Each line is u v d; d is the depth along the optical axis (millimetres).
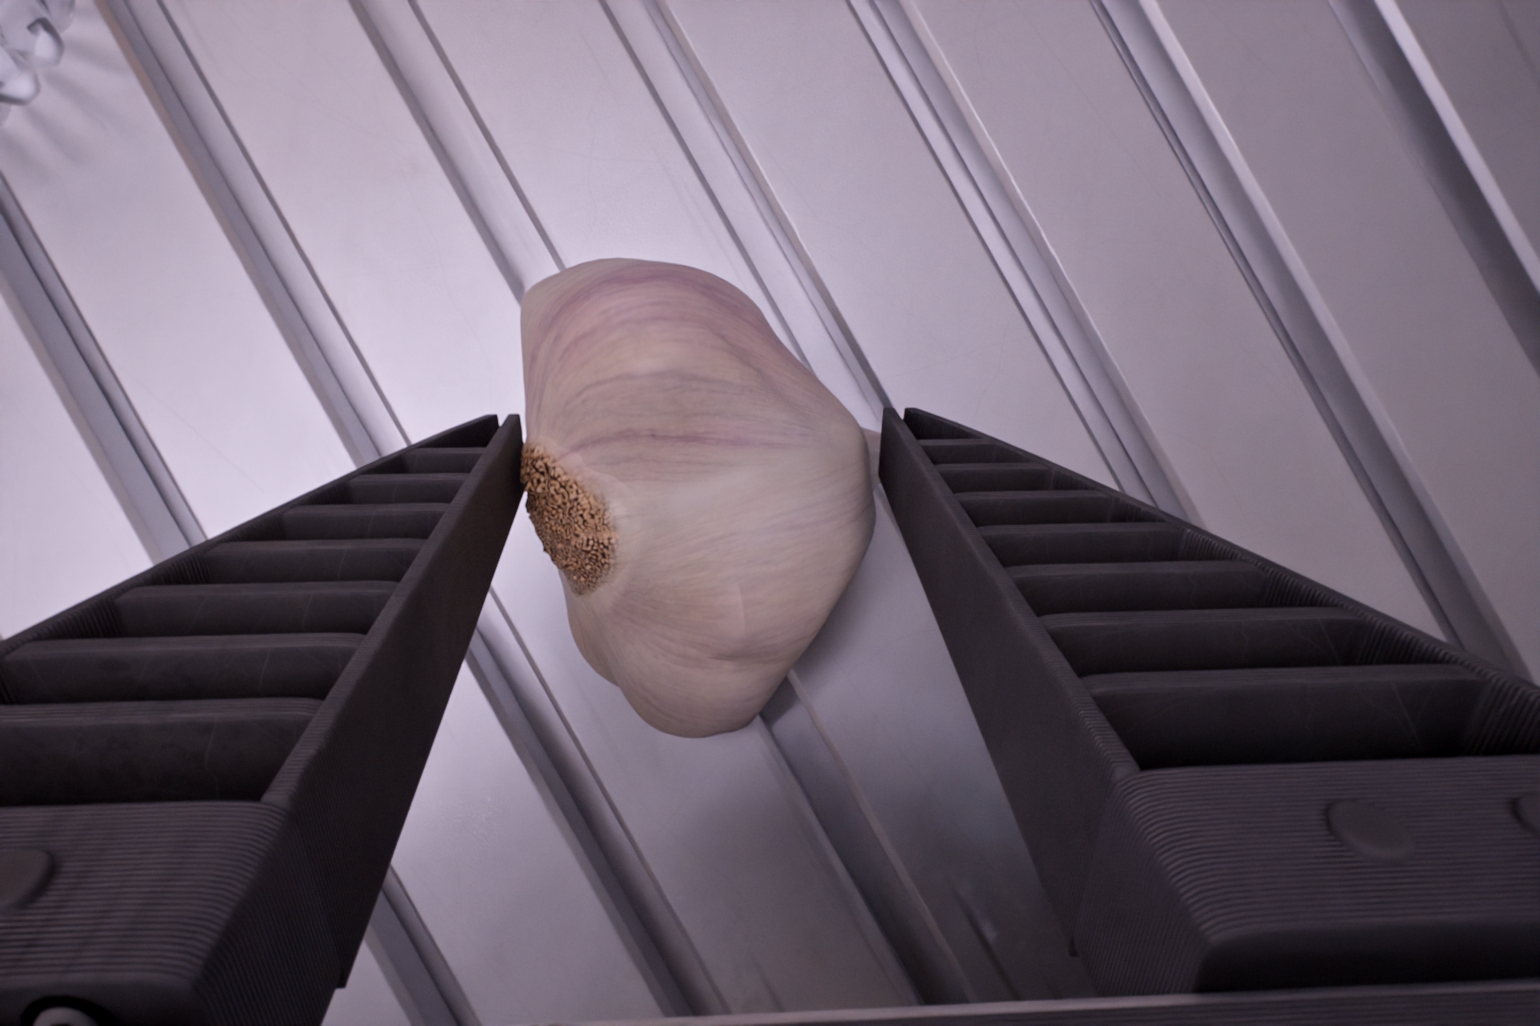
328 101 160
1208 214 163
